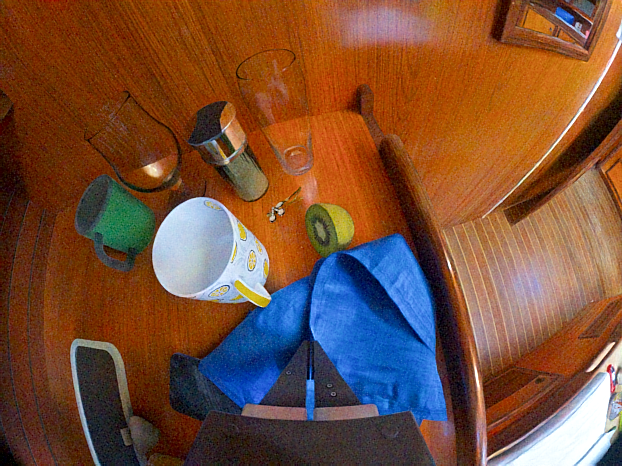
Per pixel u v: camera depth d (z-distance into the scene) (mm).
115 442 129
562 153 534
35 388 127
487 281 865
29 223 276
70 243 305
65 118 196
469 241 975
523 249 876
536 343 635
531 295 759
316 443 51
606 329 275
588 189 866
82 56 143
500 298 809
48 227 332
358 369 154
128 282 245
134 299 232
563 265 753
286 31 201
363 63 248
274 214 250
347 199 247
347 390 95
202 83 235
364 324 175
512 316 749
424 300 163
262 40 206
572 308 624
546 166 611
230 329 203
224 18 174
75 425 129
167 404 166
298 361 126
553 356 447
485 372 667
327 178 264
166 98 238
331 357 161
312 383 147
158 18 150
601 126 378
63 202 340
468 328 134
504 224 964
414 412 118
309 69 249
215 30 183
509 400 385
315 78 261
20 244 238
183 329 208
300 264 224
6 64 77
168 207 288
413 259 183
